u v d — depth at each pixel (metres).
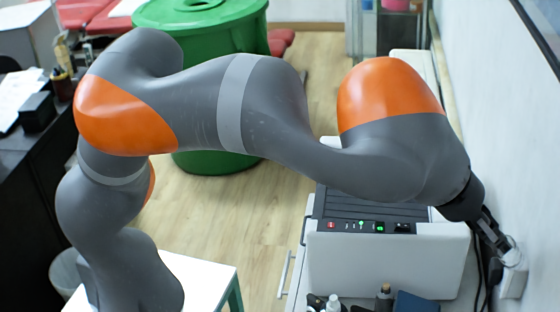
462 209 0.693
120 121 0.684
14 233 1.717
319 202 1.172
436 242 1.014
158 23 2.338
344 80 0.652
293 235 2.401
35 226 1.849
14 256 1.713
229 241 2.398
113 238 1.101
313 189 2.660
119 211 1.068
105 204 1.043
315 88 3.521
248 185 2.725
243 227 2.469
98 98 0.694
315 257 1.084
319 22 4.289
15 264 1.718
